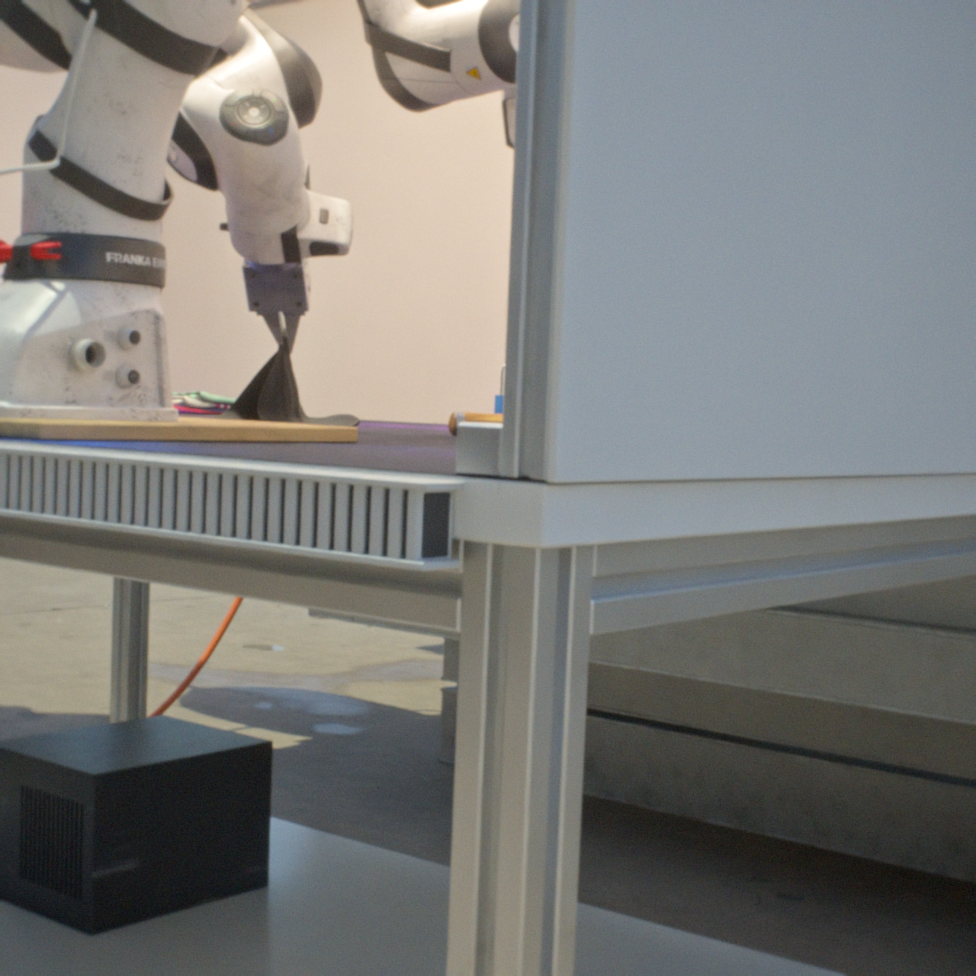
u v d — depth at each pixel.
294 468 0.884
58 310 1.180
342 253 1.684
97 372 1.201
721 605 0.947
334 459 0.956
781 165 0.935
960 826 3.298
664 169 0.837
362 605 0.876
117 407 1.206
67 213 1.212
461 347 2.489
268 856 2.304
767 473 0.947
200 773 2.191
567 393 0.783
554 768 0.835
